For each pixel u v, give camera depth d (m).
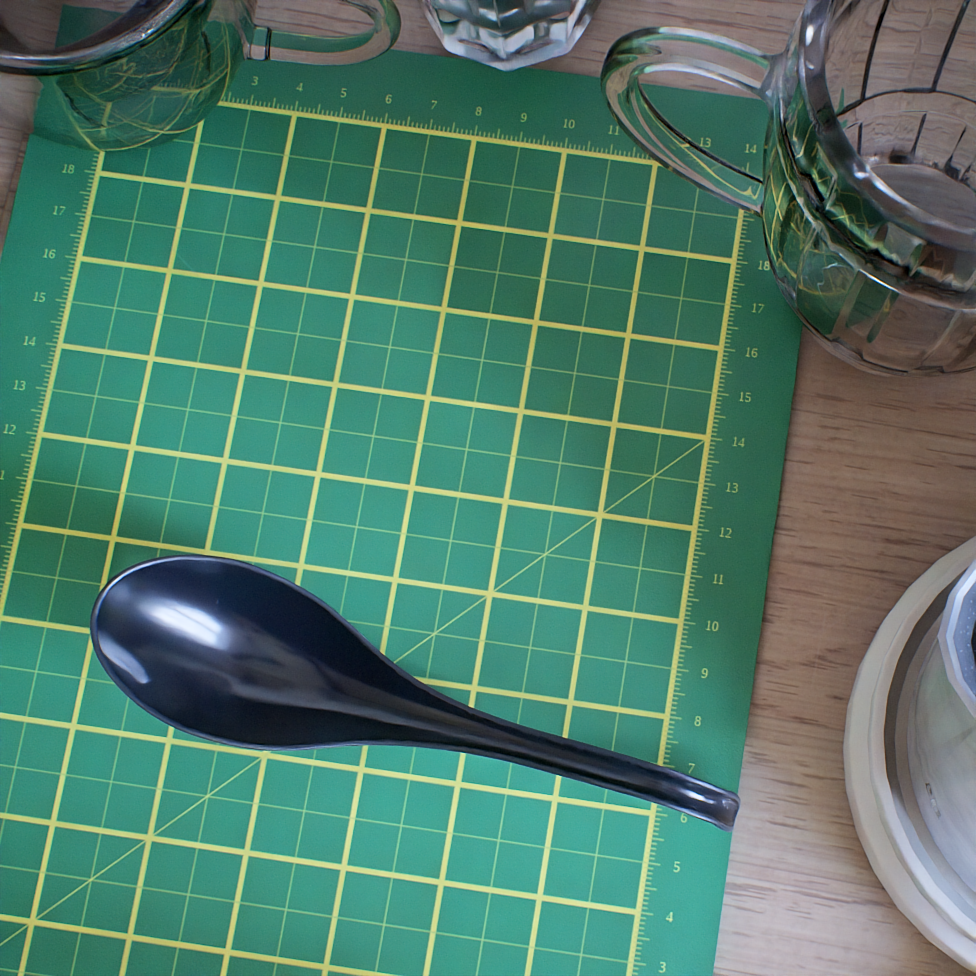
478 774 0.511
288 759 0.512
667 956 0.501
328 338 0.537
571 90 0.552
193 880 0.506
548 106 0.551
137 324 0.538
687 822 0.508
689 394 0.533
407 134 0.550
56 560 0.524
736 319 0.537
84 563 0.524
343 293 0.540
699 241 0.542
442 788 0.511
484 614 0.520
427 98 0.552
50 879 0.506
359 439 0.531
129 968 0.501
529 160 0.548
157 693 0.490
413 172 0.547
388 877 0.506
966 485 0.530
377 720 0.509
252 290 0.540
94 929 0.504
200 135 0.550
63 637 0.520
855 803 0.491
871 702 0.488
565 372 0.534
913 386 0.536
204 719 0.494
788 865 0.508
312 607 0.502
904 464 0.531
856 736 0.490
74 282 0.541
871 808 0.485
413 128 0.550
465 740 0.502
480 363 0.535
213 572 0.496
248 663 0.510
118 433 0.532
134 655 0.490
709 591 0.521
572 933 0.502
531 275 0.540
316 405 0.533
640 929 0.502
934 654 0.423
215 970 0.501
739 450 0.529
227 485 0.528
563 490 0.527
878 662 0.492
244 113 0.551
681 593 0.521
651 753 0.512
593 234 0.543
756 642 0.518
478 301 0.539
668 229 0.543
